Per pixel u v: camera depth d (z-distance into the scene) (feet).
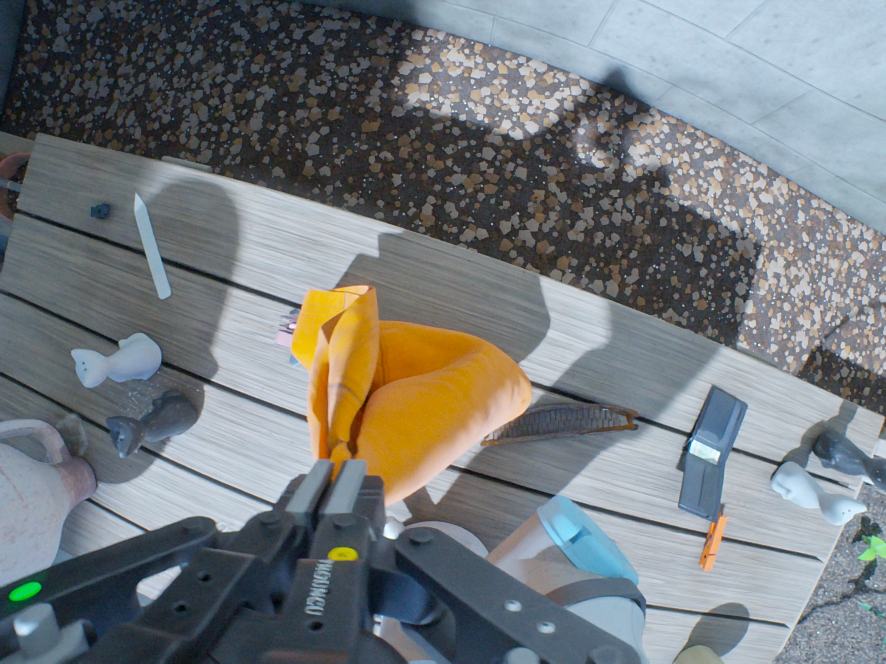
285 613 0.210
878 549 2.382
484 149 3.143
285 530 0.321
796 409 1.474
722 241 3.180
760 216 3.171
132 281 1.445
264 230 1.431
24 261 1.438
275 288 1.446
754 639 1.560
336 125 3.139
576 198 3.166
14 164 2.230
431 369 1.053
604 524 1.508
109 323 1.457
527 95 3.108
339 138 3.142
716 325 3.245
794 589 1.540
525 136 3.141
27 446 1.501
